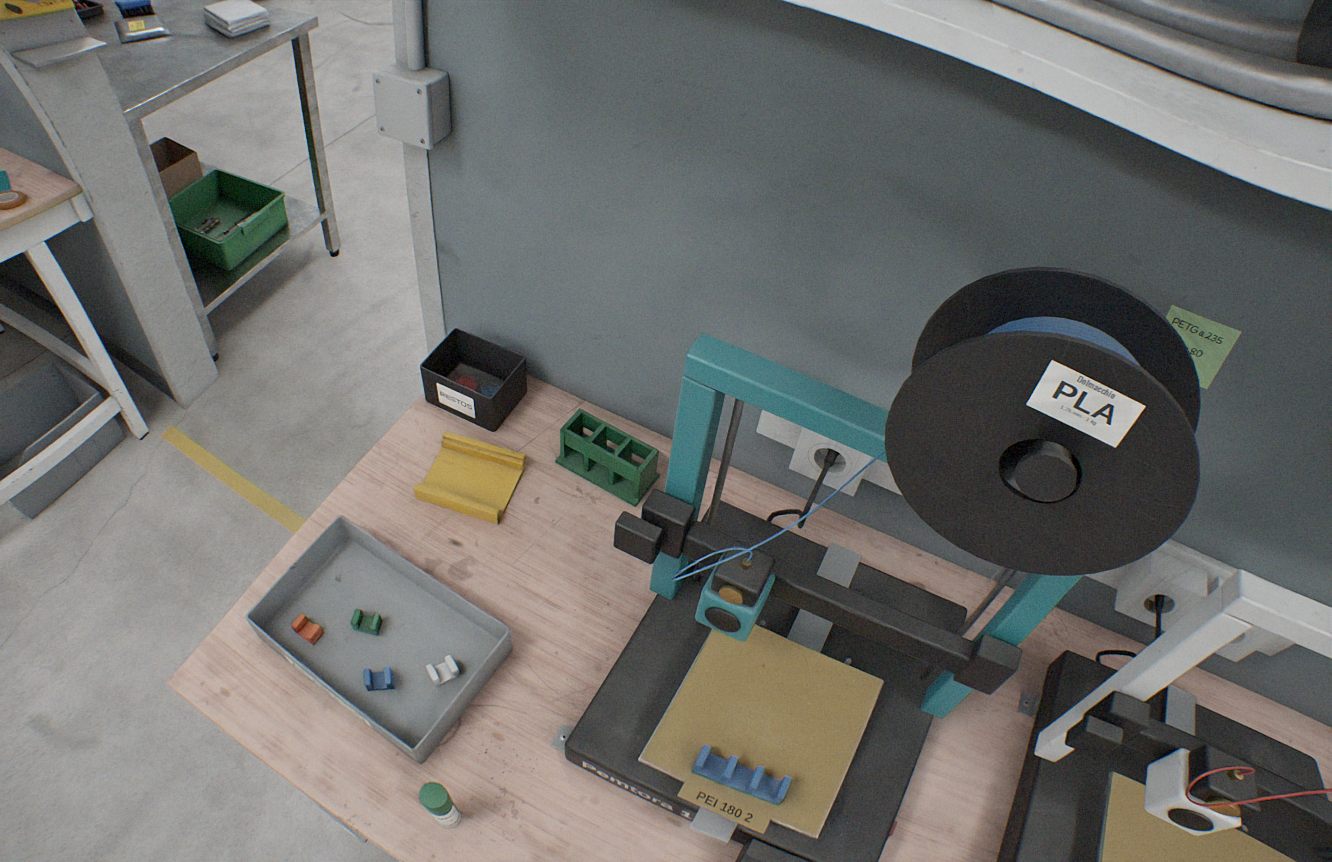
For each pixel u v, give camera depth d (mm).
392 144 3124
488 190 964
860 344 860
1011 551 497
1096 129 585
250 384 2188
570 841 733
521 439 1085
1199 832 594
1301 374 617
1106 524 439
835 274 817
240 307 2402
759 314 899
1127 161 588
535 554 968
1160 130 341
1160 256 624
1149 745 626
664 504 731
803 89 698
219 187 2443
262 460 2014
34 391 1883
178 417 2072
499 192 958
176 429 2040
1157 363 419
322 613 871
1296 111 358
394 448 1051
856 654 848
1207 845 676
